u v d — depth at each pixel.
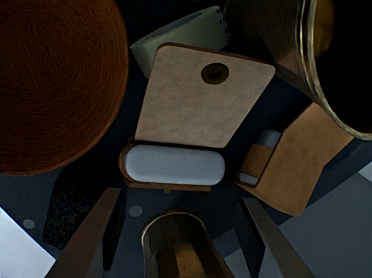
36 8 0.156
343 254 0.427
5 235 0.403
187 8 0.185
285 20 0.101
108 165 0.217
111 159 0.215
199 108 0.148
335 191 0.536
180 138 0.169
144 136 0.165
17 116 0.172
